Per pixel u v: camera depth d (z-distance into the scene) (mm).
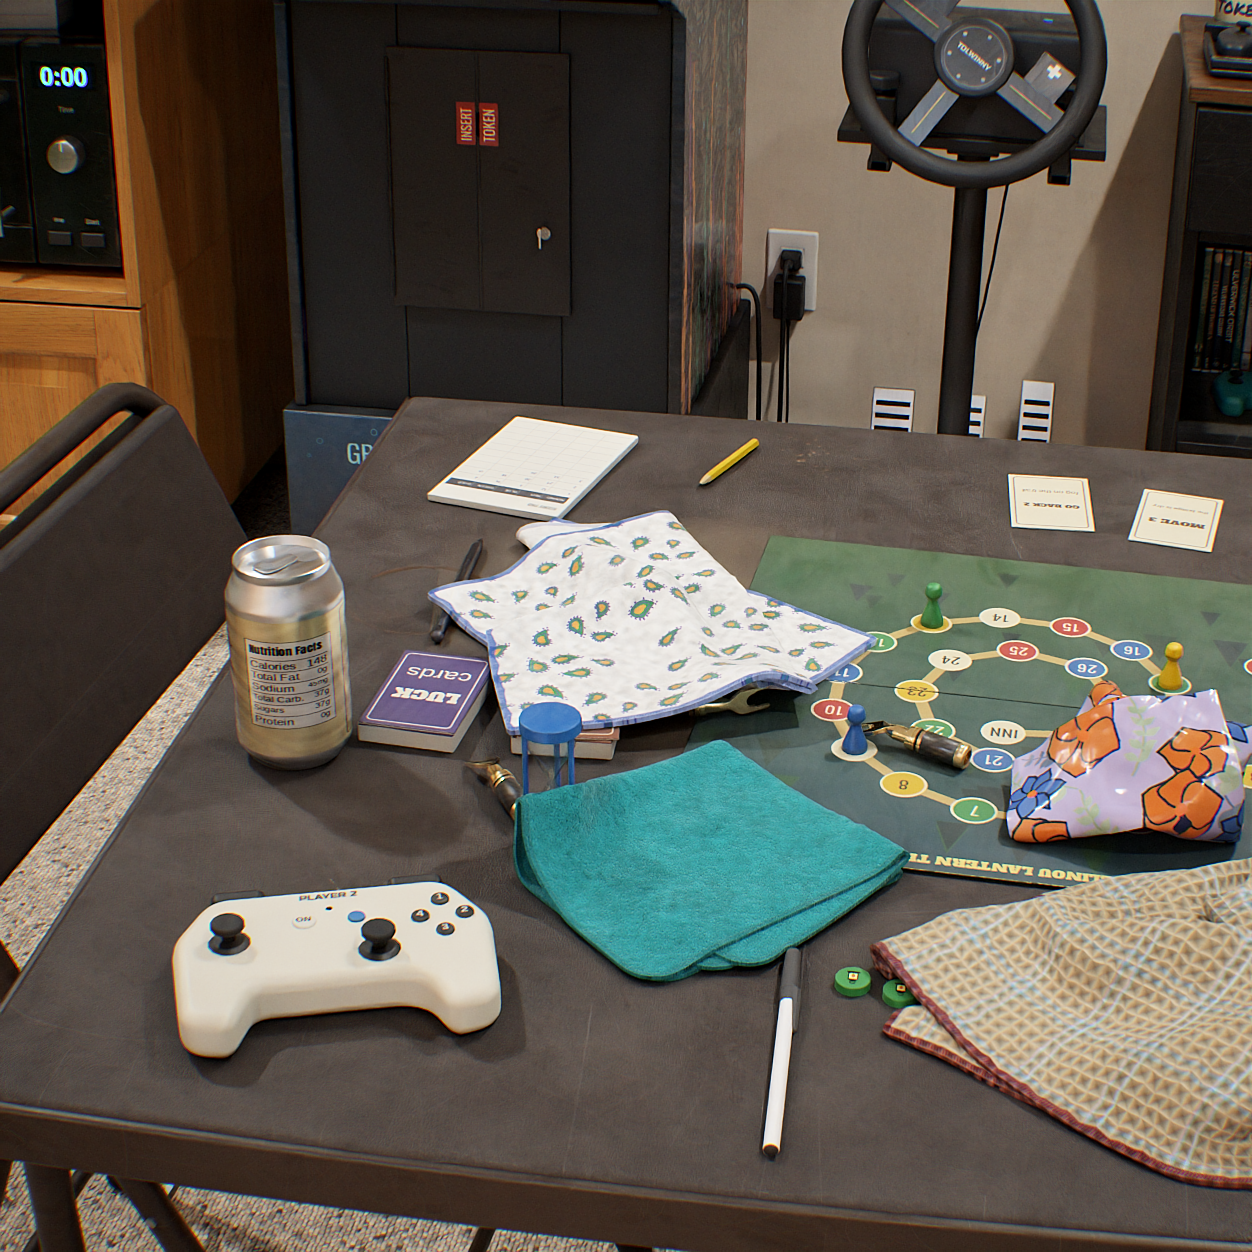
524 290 2631
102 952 1108
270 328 3072
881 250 3067
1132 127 2934
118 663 1453
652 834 1198
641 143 2534
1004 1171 984
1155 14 2860
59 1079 1019
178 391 2759
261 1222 1936
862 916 1156
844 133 2500
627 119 2523
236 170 2876
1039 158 2364
